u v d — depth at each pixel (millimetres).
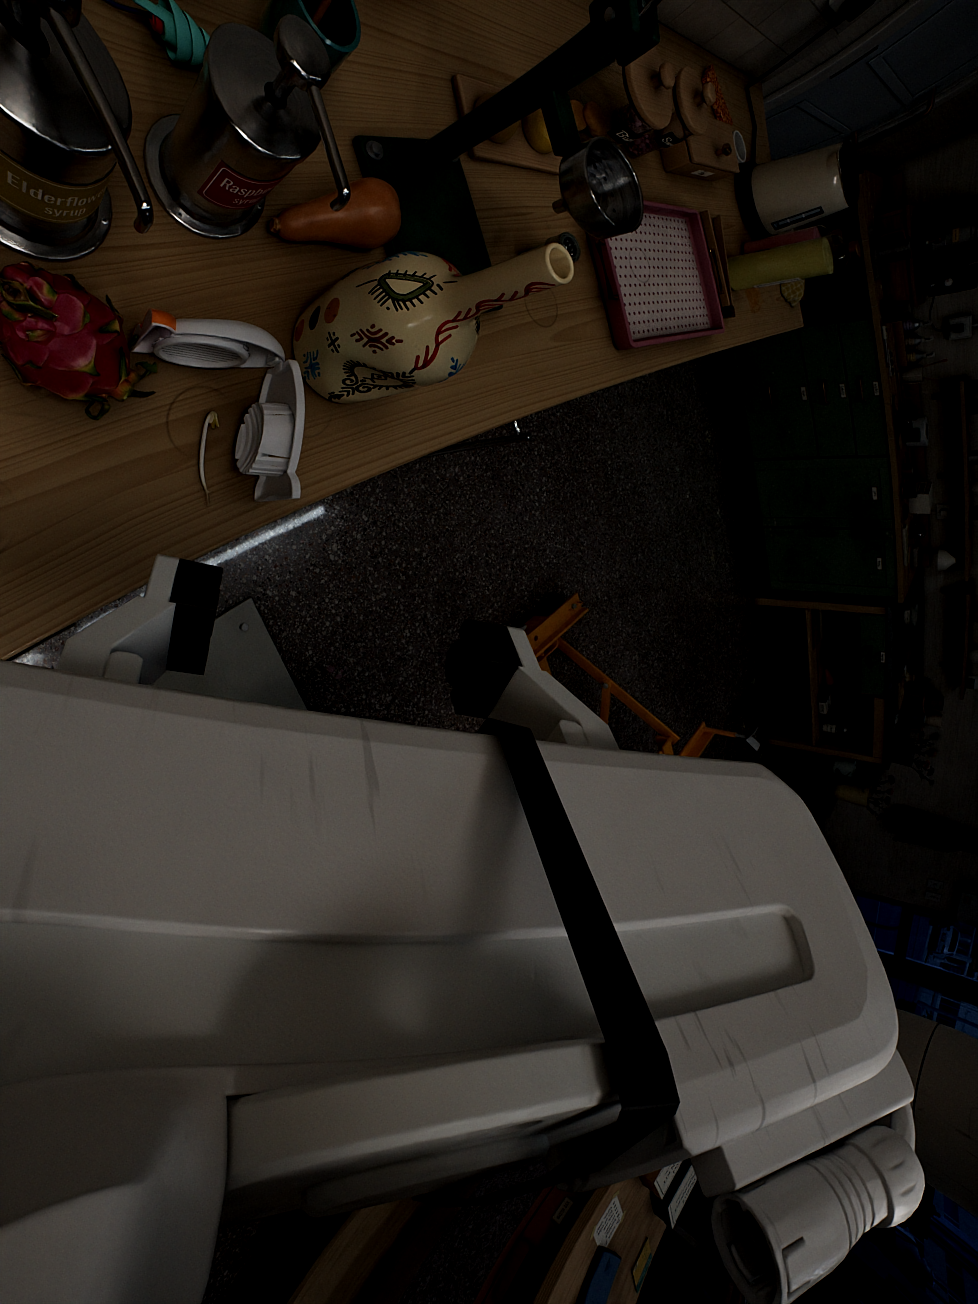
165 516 460
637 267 872
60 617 408
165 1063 53
